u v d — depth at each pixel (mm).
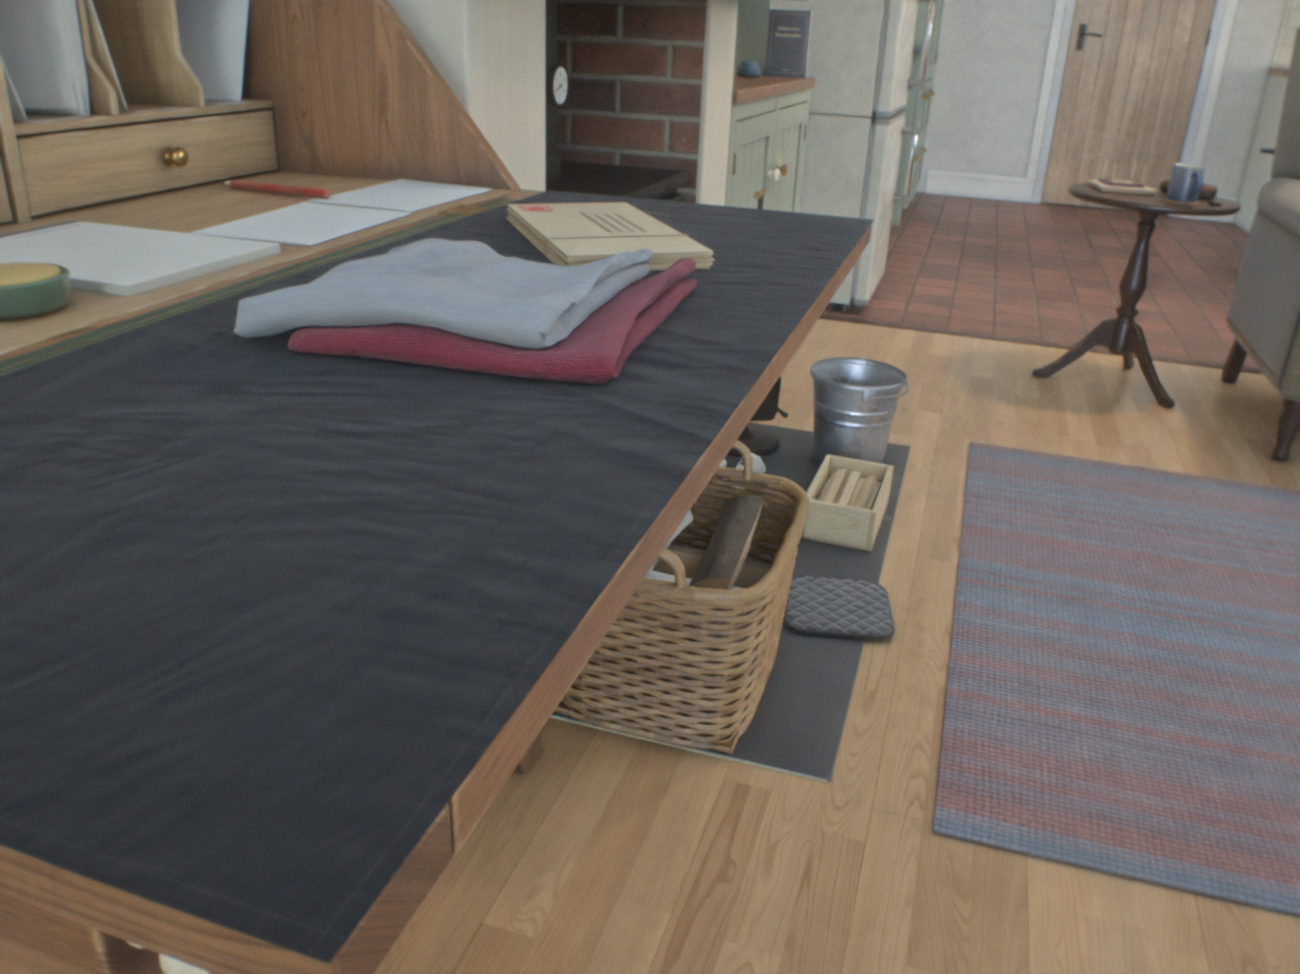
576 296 538
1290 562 1988
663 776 1364
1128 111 6087
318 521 354
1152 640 1708
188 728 249
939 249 4850
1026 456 2451
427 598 310
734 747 1408
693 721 1386
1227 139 5973
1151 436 2627
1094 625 1747
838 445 2288
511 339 497
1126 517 2154
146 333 553
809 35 3091
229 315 591
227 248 729
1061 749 1435
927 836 1276
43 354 514
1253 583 1904
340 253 755
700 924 1138
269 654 280
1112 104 6100
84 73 894
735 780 1362
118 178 928
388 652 283
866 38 3275
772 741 1432
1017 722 1489
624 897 1170
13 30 872
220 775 234
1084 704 1535
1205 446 2576
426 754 244
